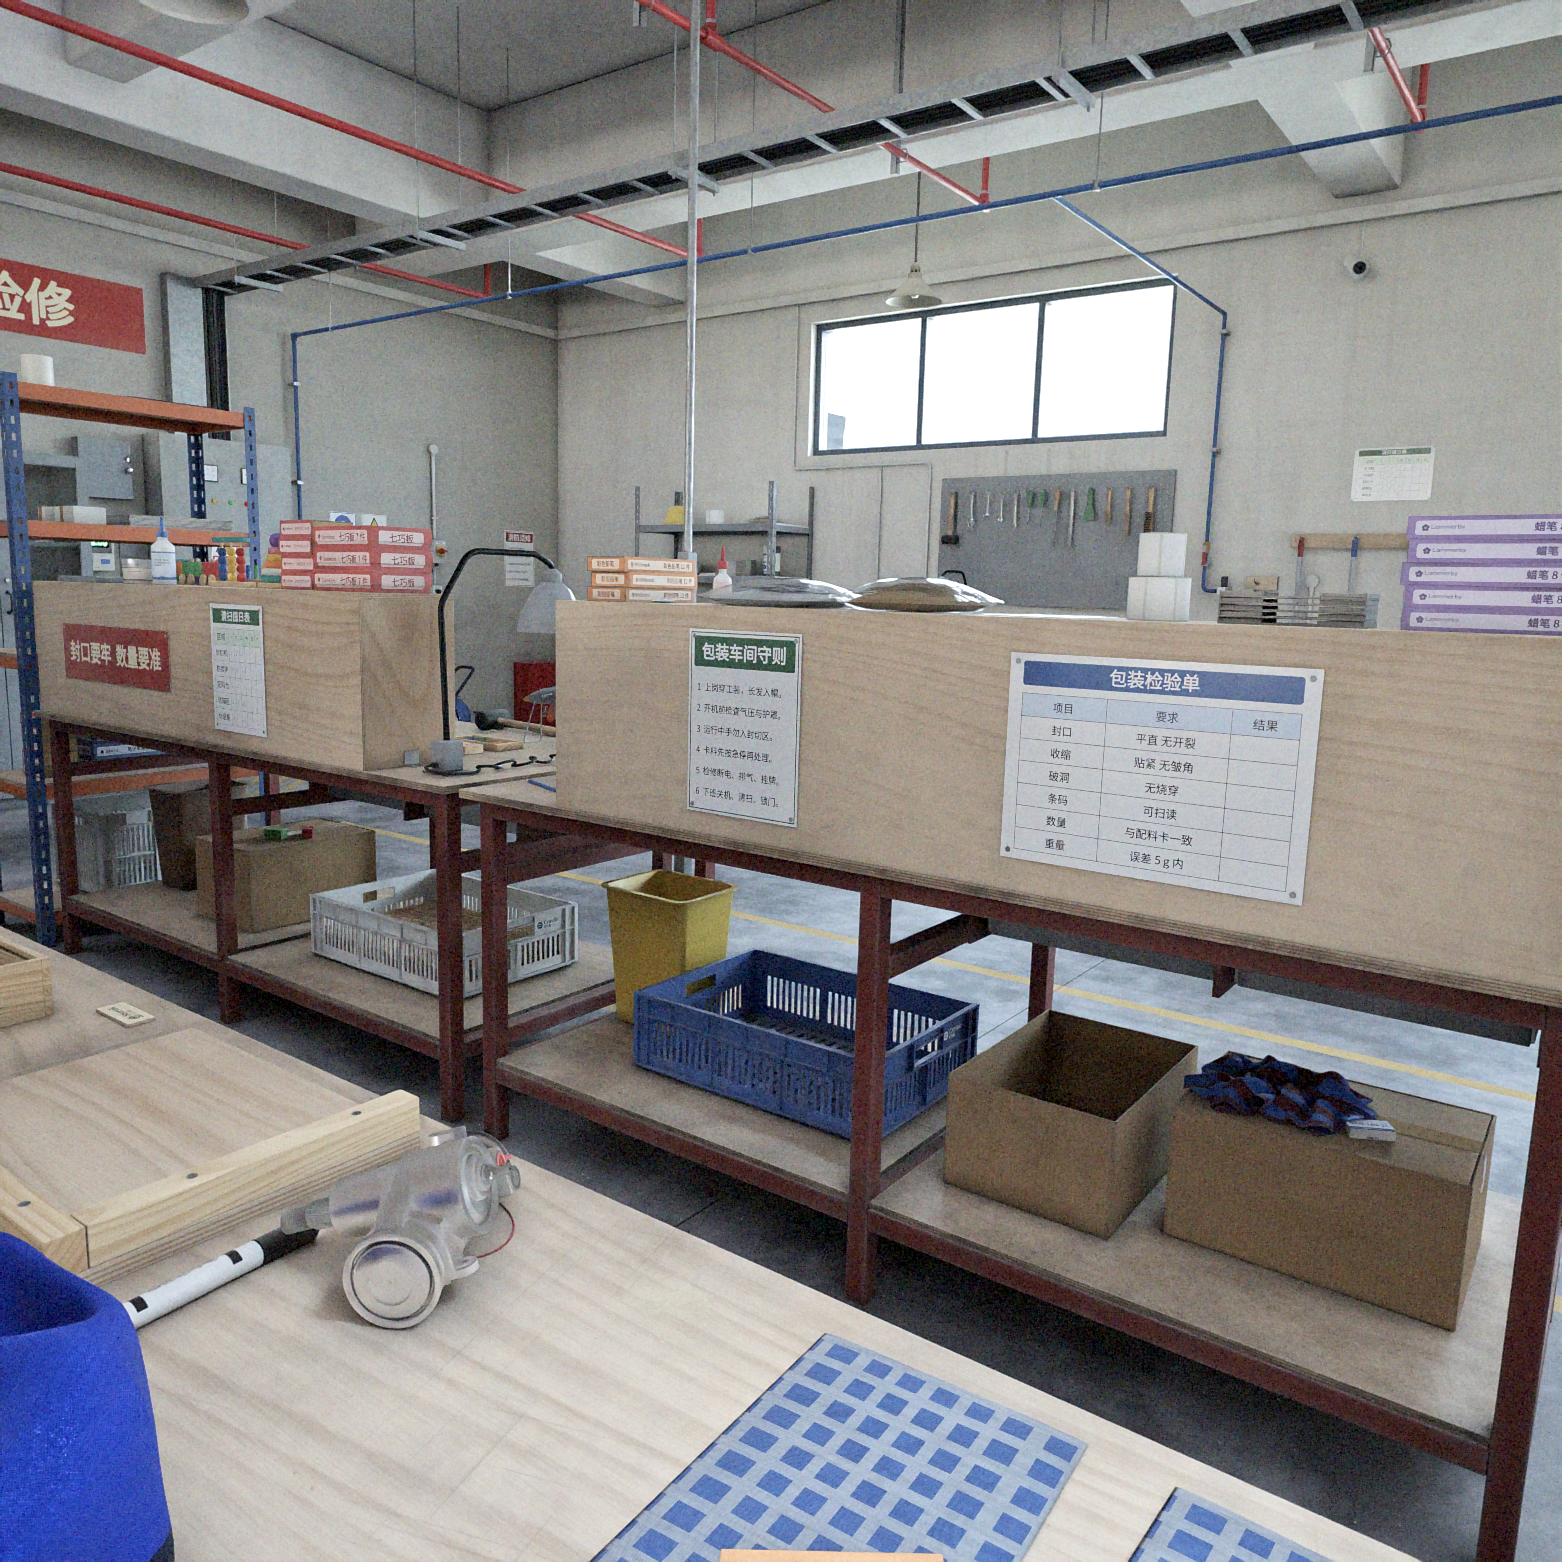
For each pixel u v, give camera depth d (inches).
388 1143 36.99
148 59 166.85
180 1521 22.81
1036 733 66.65
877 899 75.57
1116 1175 74.54
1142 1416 69.77
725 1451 24.93
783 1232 88.76
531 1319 29.36
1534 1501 63.92
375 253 238.07
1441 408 224.16
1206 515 251.84
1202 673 60.83
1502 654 53.00
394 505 320.30
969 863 70.19
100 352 257.07
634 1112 91.22
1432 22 160.23
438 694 111.22
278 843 137.54
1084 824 65.53
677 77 235.92
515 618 358.54
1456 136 218.13
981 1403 26.59
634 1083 96.47
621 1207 34.77
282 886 136.54
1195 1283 70.26
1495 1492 57.79
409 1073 115.64
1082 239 261.27
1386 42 153.71
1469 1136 71.17
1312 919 59.02
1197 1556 22.49
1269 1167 71.18
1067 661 65.10
